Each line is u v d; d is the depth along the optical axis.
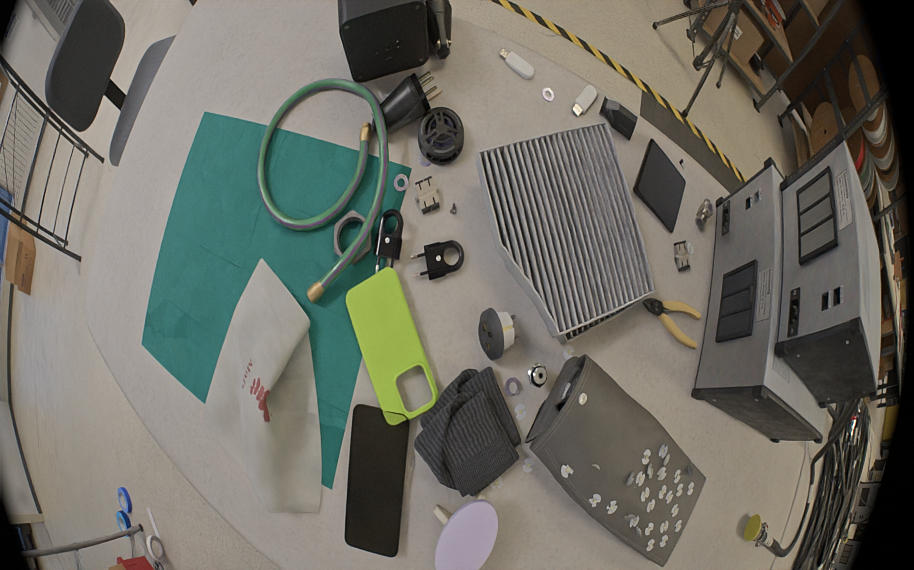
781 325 0.266
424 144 0.483
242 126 0.522
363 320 0.456
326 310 0.471
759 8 0.900
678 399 0.441
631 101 1.343
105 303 0.477
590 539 0.413
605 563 0.405
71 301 1.236
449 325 0.467
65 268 1.276
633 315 0.464
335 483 0.434
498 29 1.399
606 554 0.407
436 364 0.459
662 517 0.376
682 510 0.379
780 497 0.381
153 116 0.542
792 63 0.881
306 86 0.515
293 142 0.513
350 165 0.504
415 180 0.499
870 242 0.111
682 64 1.393
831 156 0.168
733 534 0.386
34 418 1.049
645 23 1.430
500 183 0.437
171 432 0.440
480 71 0.527
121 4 1.720
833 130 0.732
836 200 0.161
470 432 0.409
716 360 0.396
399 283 0.461
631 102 1.342
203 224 0.496
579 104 0.509
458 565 0.365
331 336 0.466
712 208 0.457
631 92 1.351
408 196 0.495
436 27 0.499
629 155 0.504
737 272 0.382
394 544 0.408
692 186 0.496
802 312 0.223
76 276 1.262
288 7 0.565
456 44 0.537
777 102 1.400
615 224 0.428
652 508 0.372
